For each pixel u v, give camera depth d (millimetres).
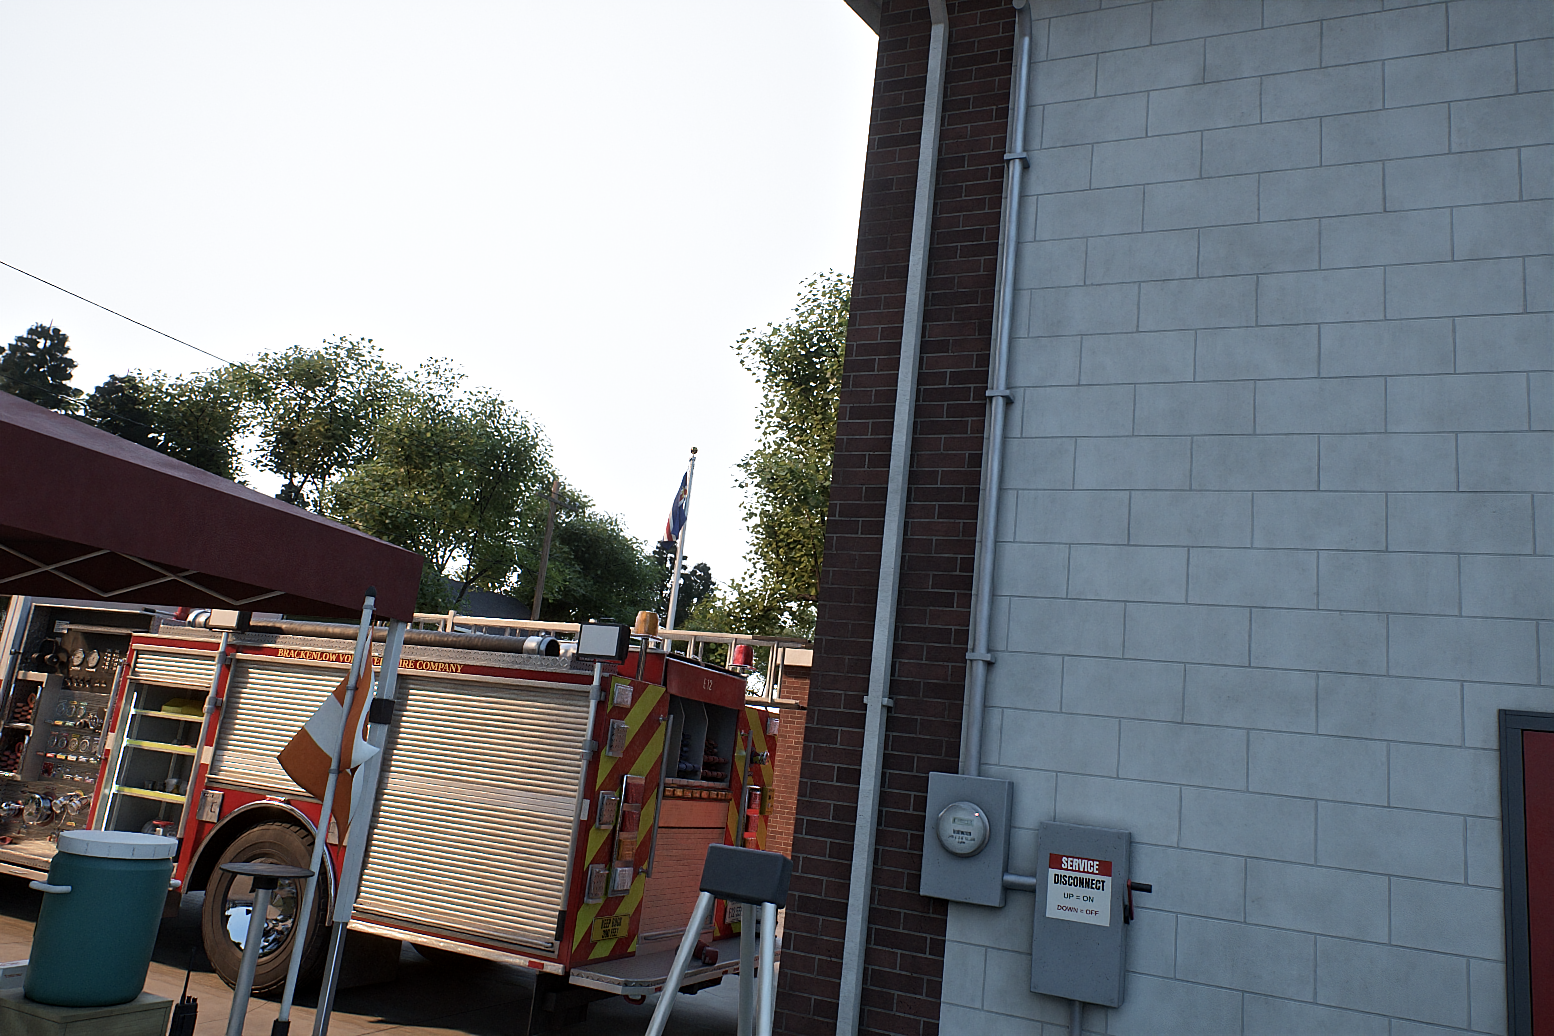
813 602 29823
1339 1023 3444
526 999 7846
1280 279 4079
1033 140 4613
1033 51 4718
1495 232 3834
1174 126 4387
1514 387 3693
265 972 6965
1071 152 4532
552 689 6700
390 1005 7223
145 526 2936
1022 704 4060
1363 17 4201
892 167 4847
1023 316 4436
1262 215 4163
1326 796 3610
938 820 3960
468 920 6490
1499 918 3353
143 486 2929
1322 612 3749
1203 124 4342
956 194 4691
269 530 3294
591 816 6337
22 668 8665
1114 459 4152
